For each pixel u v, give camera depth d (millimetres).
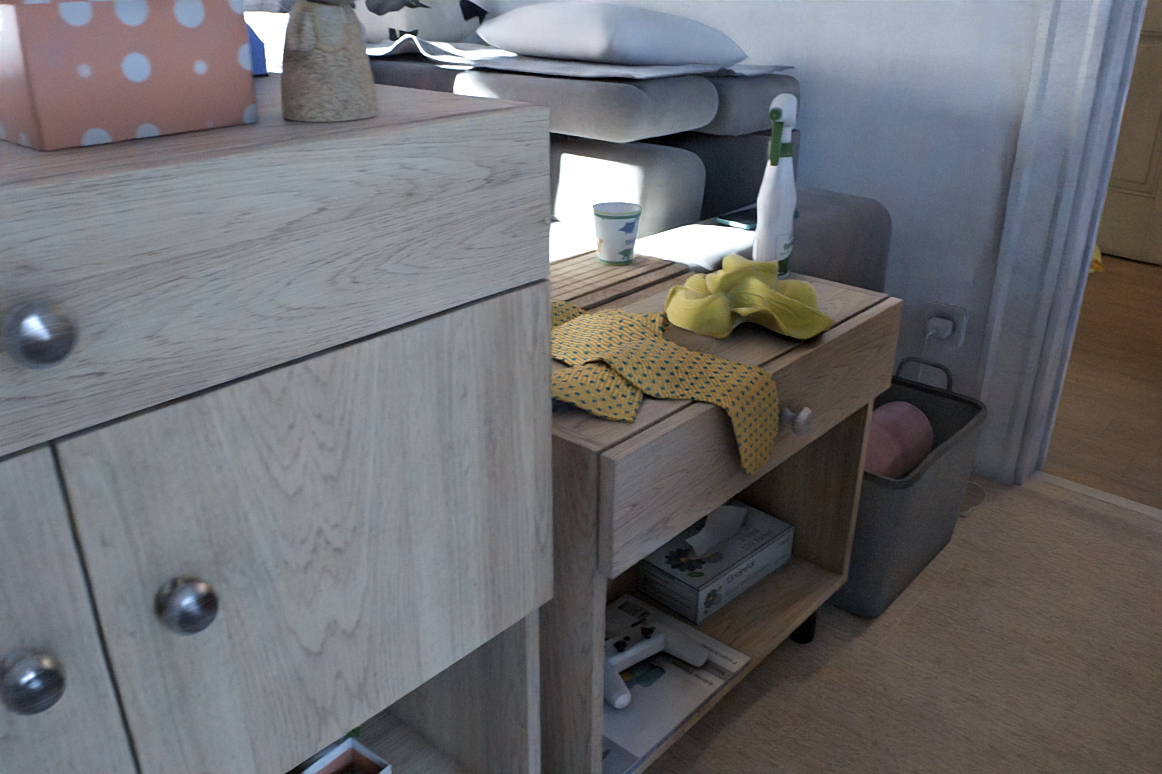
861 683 1374
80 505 515
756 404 979
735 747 1260
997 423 1882
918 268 1909
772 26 1959
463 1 2418
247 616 623
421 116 651
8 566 493
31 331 440
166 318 523
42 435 488
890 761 1236
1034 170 1688
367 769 940
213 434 566
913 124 1825
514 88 1663
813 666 1408
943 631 1482
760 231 1272
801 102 1968
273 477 608
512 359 751
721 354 1052
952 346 1899
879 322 1197
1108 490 1887
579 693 969
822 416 1142
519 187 704
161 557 562
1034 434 1867
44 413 486
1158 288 3116
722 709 1326
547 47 1733
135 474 535
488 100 729
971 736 1275
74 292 481
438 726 1083
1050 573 1625
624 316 1045
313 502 639
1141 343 2645
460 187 660
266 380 584
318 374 613
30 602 507
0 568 490
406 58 1989
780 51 1964
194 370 545
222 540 592
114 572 541
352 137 583
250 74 608
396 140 608
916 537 1514
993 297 1804
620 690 1127
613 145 1686
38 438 487
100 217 480
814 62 1922
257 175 541
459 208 665
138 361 518
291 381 599
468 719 1032
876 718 1308
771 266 1144
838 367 1138
